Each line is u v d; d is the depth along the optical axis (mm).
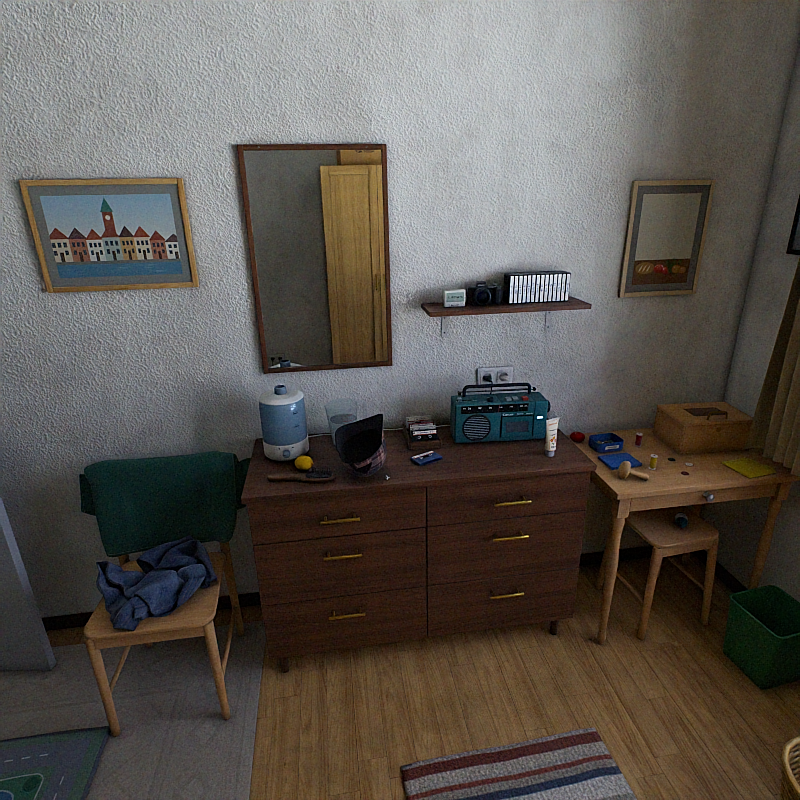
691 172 2045
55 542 2175
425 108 1824
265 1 1649
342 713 1906
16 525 2123
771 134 2042
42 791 1661
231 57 1687
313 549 1834
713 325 2295
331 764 1736
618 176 2007
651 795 1630
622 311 2205
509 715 1888
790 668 1949
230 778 1694
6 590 1953
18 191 1725
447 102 1828
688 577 2546
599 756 1737
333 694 1980
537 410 2029
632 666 2074
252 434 2143
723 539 2505
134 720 1889
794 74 1967
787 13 1897
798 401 1853
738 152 2046
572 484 1907
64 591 2260
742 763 1716
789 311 1872
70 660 2140
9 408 1960
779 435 1920
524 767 1708
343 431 1917
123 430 2055
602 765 1710
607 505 2550
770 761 1721
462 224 1980
